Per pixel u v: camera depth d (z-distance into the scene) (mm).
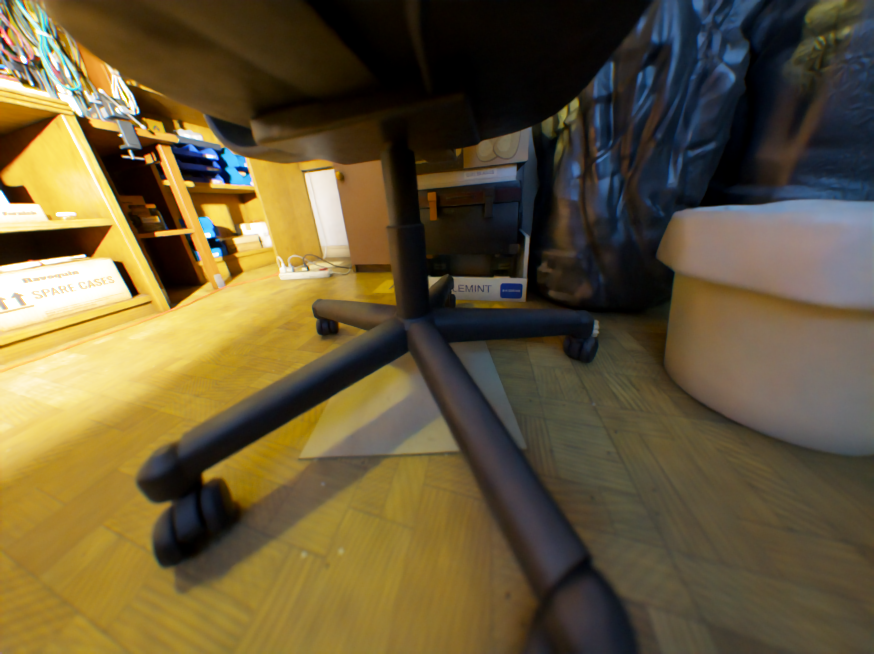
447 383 235
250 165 1106
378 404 356
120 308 730
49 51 714
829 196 371
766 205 337
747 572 179
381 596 180
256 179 1135
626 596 172
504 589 180
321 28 126
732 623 158
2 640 172
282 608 178
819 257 197
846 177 362
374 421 328
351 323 446
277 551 209
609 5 142
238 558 206
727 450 262
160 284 871
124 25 129
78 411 391
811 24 345
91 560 211
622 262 490
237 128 350
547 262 619
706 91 371
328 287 954
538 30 157
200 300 916
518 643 157
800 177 384
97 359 547
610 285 521
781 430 261
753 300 247
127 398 413
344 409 352
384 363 322
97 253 793
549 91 249
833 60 333
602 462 260
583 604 111
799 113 369
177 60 157
